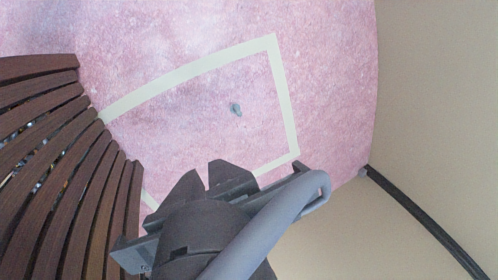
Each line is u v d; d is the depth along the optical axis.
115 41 0.211
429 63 0.258
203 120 0.335
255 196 0.098
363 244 0.443
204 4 0.233
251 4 0.255
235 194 0.105
